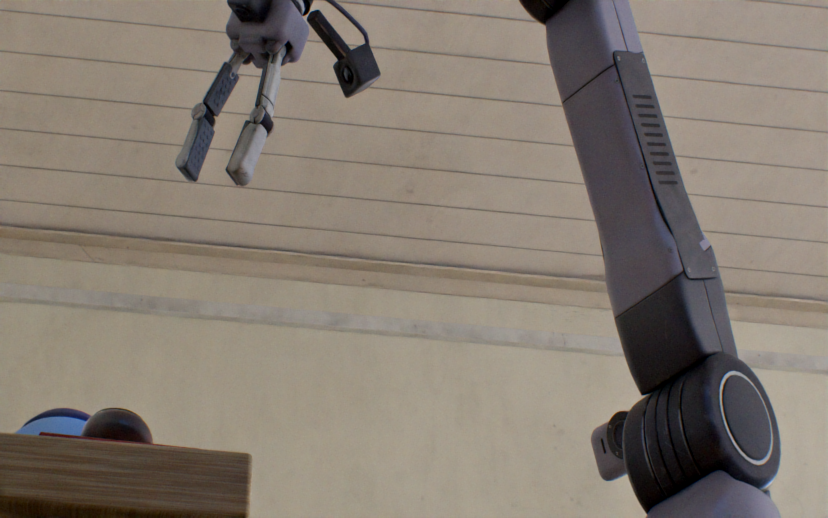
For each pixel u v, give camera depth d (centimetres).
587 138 177.0
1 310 438.0
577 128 177.7
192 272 447.1
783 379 450.8
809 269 450.0
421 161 426.7
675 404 168.3
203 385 435.1
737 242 443.8
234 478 108.8
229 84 157.4
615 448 222.4
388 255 449.3
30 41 403.3
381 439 433.8
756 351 451.3
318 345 442.3
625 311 173.6
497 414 439.4
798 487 439.2
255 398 435.0
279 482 426.9
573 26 178.4
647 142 175.1
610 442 222.7
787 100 411.3
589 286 453.4
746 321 456.1
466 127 418.9
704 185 430.5
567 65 178.4
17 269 442.8
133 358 436.2
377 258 450.1
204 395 434.0
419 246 446.8
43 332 436.7
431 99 413.1
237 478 108.8
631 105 175.4
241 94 413.1
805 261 448.0
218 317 441.5
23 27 400.6
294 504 425.0
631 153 174.1
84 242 445.7
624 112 174.9
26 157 428.2
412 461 432.3
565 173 428.6
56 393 430.6
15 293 438.3
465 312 449.8
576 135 177.8
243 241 446.7
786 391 449.5
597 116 176.3
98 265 445.4
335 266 450.0
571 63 178.1
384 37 400.7
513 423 438.9
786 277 452.1
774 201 433.7
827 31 397.2
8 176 432.7
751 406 169.2
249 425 432.0
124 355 436.3
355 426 434.5
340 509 425.6
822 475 441.1
